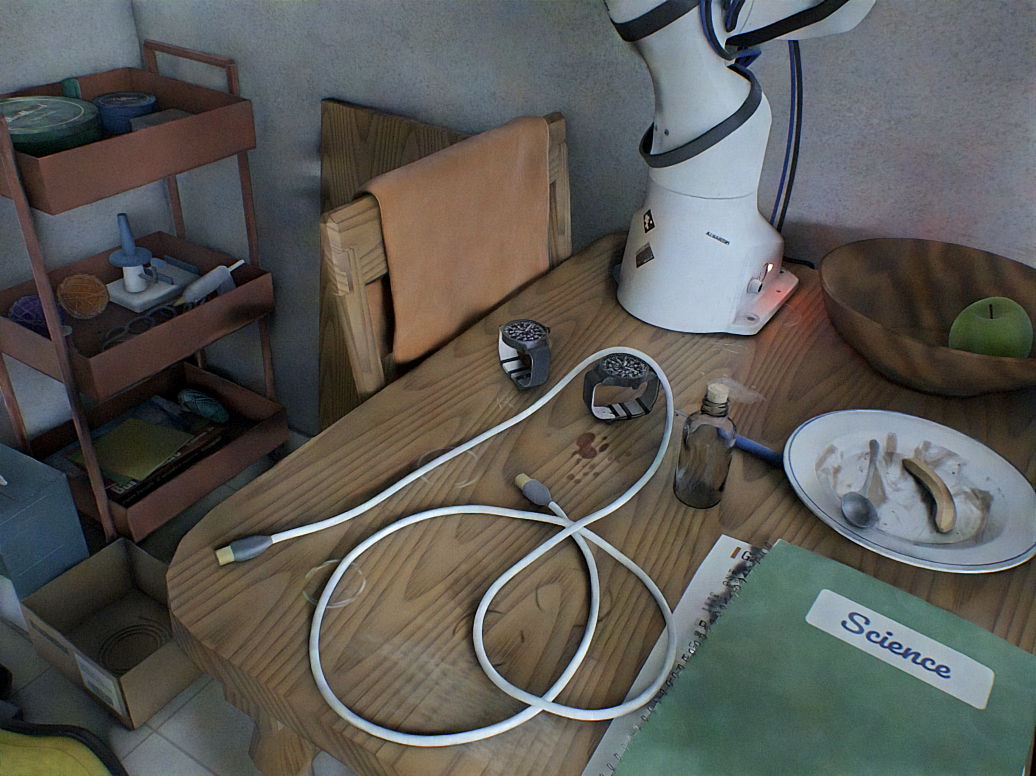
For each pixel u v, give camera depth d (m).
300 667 0.543
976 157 0.958
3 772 1.190
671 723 0.513
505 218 0.946
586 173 1.221
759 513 0.685
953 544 0.649
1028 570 0.648
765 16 0.771
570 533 0.638
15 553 1.402
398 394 0.797
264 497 0.672
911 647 0.570
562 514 0.660
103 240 1.659
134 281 1.624
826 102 1.014
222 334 1.555
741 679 0.542
